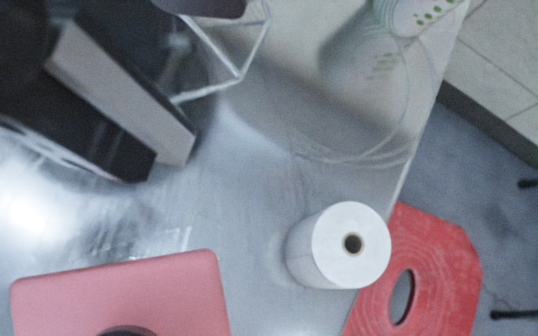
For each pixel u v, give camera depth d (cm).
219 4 8.5
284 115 33.0
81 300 15.2
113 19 31.4
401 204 67.8
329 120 33.8
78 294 15.3
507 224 125.6
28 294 14.9
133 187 29.1
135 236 28.4
